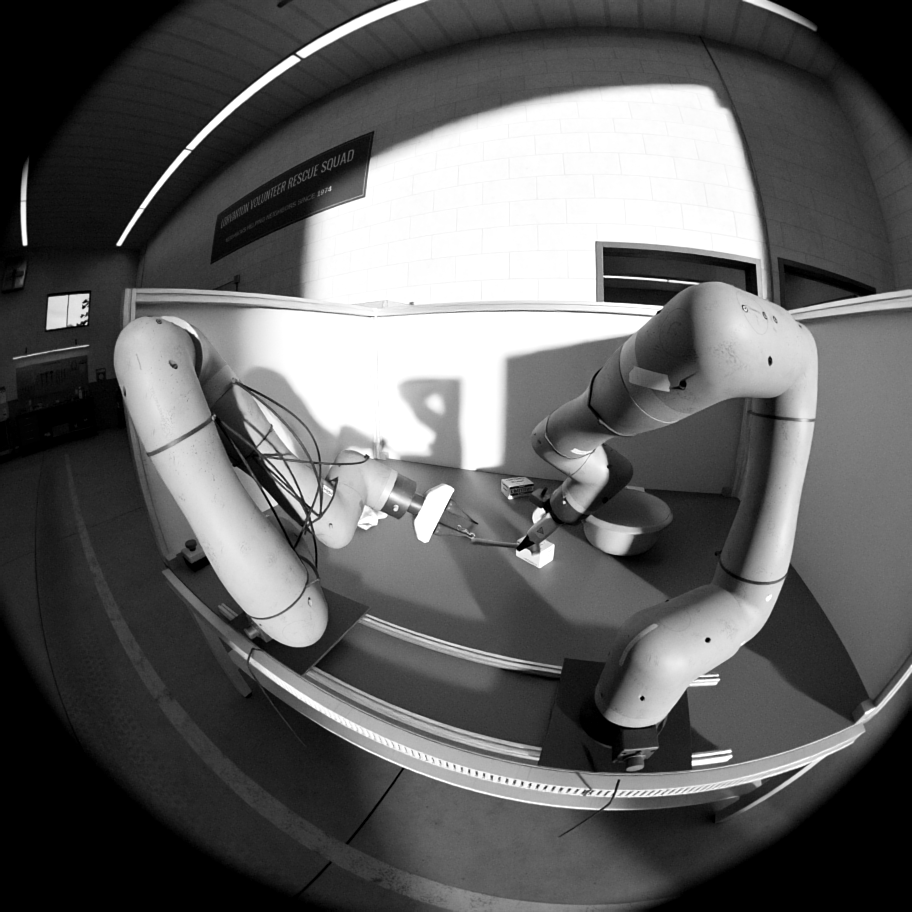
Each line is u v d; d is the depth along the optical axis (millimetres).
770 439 332
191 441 287
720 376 262
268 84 1859
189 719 587
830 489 586
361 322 1633
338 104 2356
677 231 1755
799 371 268
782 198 1360
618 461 655
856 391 493
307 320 1281
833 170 1025
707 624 316
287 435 1244
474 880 249
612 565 887
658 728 331
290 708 854
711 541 943
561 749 337
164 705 577
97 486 2198
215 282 3440
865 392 453
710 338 249
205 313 820
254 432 480
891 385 347
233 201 3123
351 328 1566
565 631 645
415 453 1800
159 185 2815
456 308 1534
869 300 373
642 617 354
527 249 2133
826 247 1298
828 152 978
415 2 1147
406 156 2263
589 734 354
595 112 1701
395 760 594
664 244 1810
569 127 1804
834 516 543
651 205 1773
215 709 702
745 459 1219
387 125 2250
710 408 1279
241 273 3196
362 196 2466
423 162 2230
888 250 959
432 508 772
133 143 1551
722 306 239
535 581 837
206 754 472
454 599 764
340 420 1561
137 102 934
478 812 532
